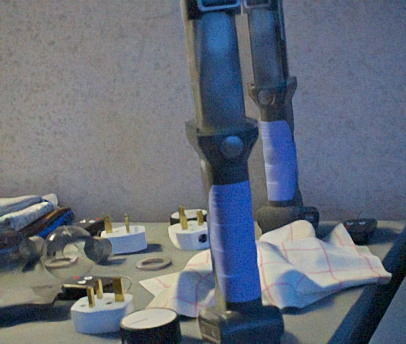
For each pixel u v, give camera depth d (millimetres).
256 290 622
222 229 611
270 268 760
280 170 925
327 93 987
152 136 1091
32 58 1138
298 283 753
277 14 902
